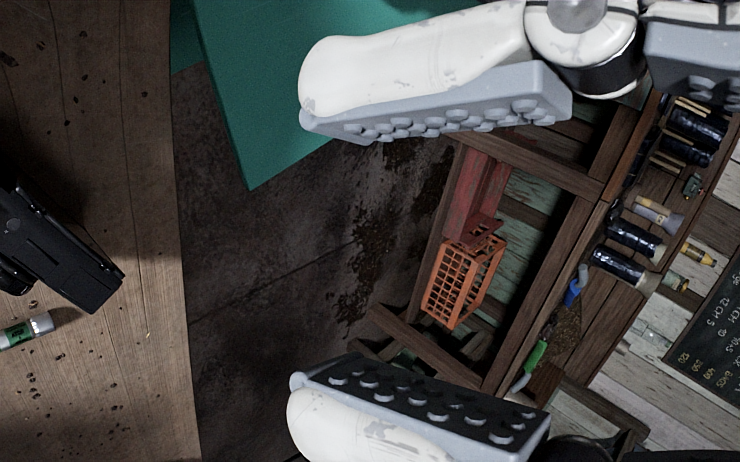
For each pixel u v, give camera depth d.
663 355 2.045
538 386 2.141
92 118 0.237
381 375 0.070
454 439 0.054
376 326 2.435
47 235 0.183
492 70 0.051
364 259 1.934
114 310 0.312
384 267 2.135
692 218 1.658
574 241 1.457
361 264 1.933
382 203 1.811
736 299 1.733
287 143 0.572
